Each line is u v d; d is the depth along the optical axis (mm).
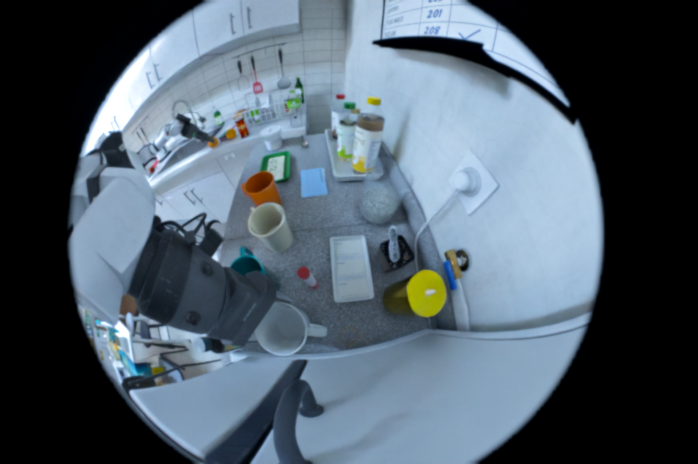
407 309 203
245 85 653
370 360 174
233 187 934
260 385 103
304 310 298
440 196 276
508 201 118
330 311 299
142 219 51
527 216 88
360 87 550
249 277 183
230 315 128
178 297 66
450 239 261
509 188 111
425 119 248
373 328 282
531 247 83
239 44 289
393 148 436
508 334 70
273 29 232
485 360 61
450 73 116
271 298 173
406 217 408
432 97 195
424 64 155
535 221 75
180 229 91
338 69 691
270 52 466
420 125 273
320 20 282
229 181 875
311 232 381
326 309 301
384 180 471
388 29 144
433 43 66
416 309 188
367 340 270
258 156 537
